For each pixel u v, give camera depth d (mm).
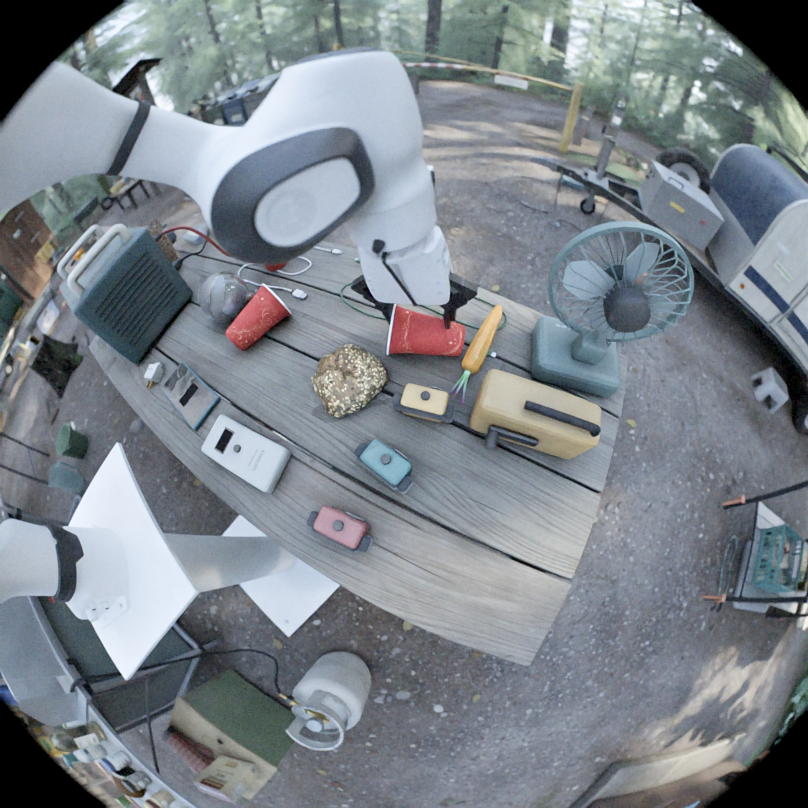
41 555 150
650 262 246
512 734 707
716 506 1019
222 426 403
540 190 2105
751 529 918
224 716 530
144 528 333
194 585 311
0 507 307
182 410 433
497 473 392
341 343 481
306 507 381
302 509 380
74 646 286
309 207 147
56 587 157
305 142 115
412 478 394
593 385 400
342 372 414
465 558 350
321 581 1017
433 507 378
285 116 104
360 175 147
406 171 175
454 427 419
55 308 1905
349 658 824
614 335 372
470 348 438
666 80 4919
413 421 425
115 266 332
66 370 1473
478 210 1916
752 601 502
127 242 340
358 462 404
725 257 1136
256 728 557
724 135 2394
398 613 325
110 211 3365
